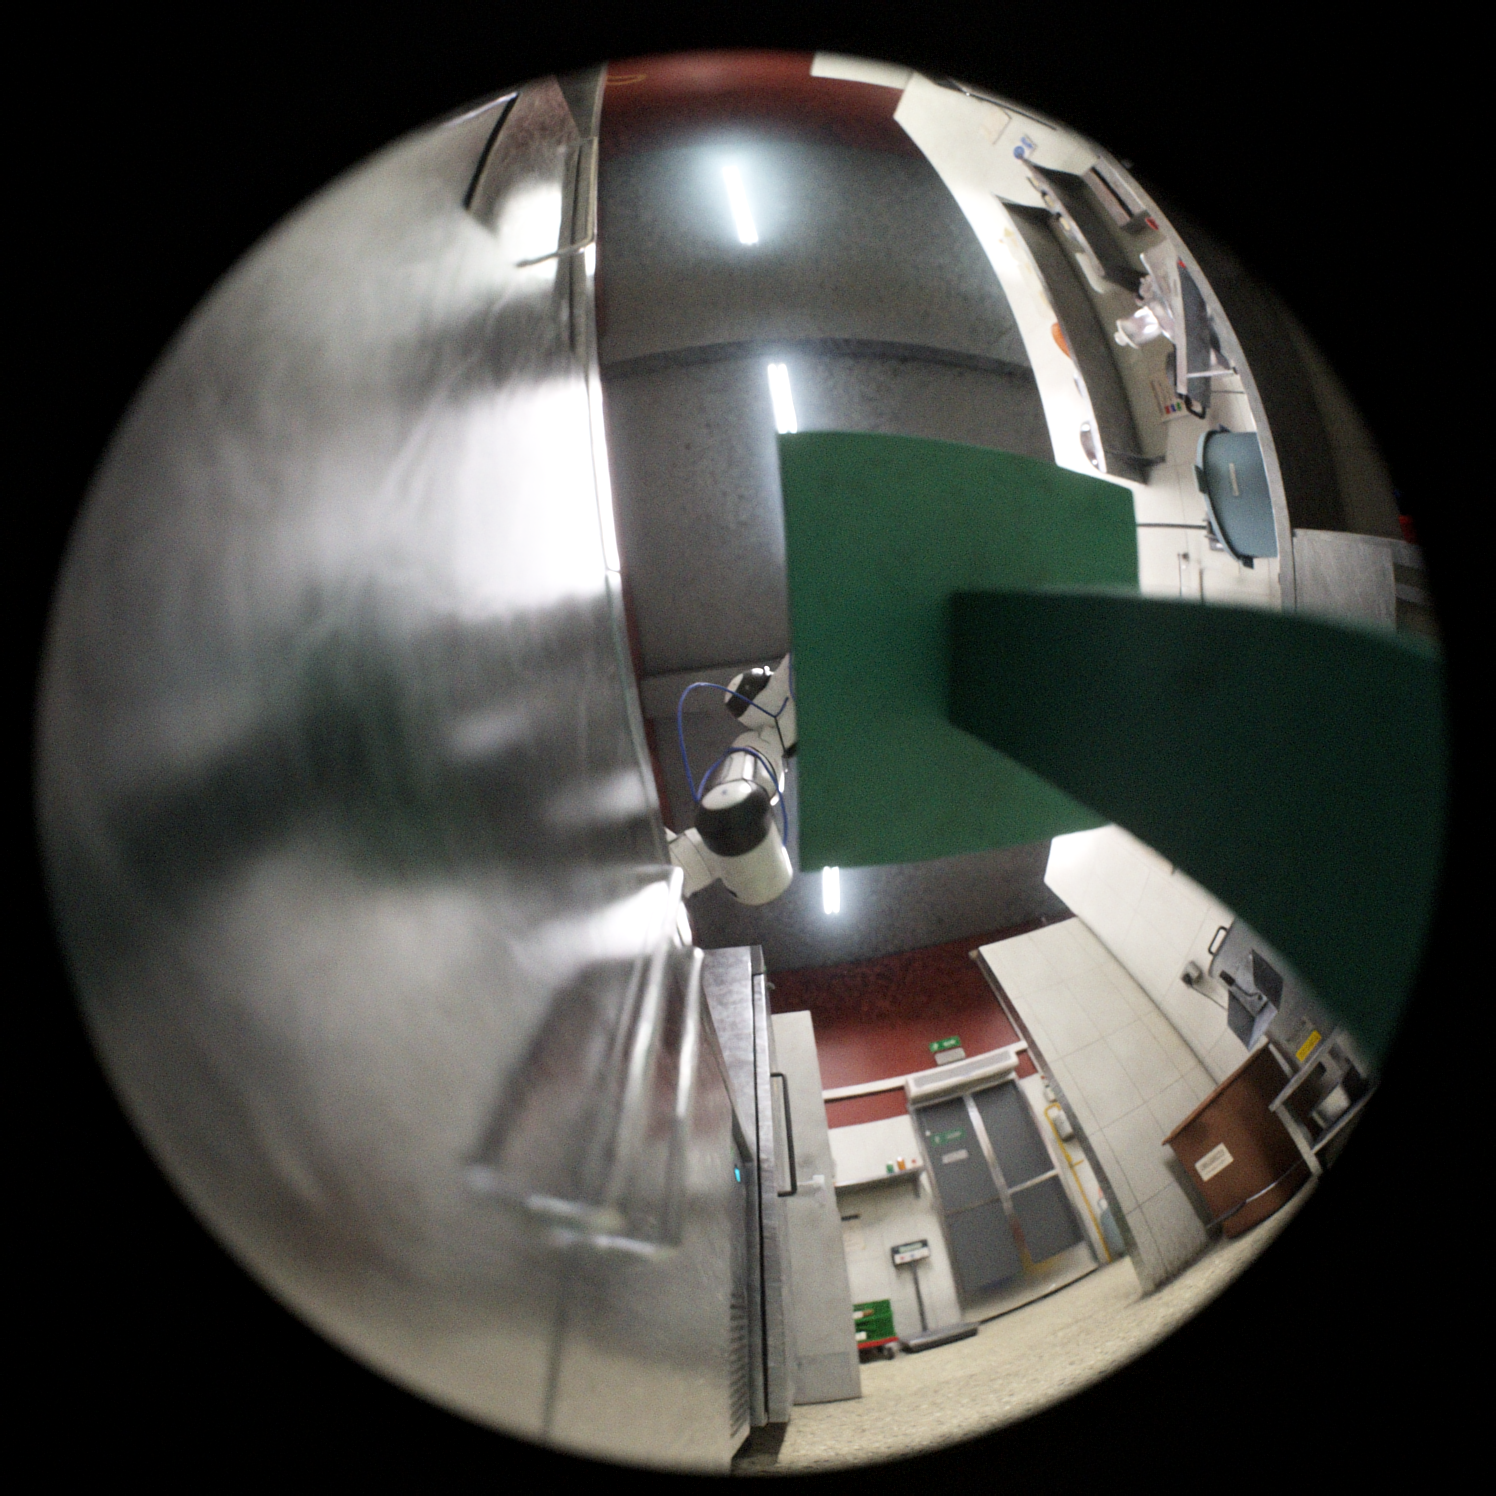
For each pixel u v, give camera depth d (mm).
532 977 170
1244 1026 456
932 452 243
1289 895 50
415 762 120
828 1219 1024
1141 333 442
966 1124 2365
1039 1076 2546
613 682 361
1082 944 1751
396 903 101
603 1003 240
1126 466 1006
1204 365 283
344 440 70
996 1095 2524
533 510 214
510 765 185
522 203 105
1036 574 270
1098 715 149
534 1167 117
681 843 627
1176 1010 1067
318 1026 58
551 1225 96
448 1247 53
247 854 52
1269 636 57
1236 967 580
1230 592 788
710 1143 417
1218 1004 795
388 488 97
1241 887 71
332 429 63
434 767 131
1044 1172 1697
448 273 78
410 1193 56
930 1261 1361
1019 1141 2095
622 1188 116
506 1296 56
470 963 130
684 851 617
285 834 64
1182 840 101
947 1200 1790
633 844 365
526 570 209
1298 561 265
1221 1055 713
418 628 123
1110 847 1695
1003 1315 728
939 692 302
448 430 123
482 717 165
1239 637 69
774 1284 456
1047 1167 1725
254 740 57
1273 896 57
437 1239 52
